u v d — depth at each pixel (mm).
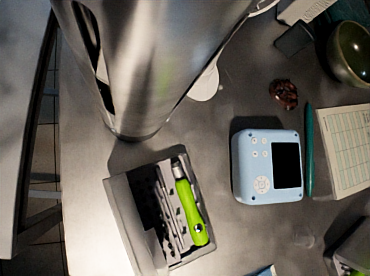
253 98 293
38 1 312
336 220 303
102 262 212
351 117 339
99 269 210
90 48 85
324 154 314
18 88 286
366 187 326
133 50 56
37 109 321
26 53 296
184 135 258
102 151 230
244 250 256
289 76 319
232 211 259
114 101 103
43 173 980
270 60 313
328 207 302
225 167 266
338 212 306
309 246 282
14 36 294
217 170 263
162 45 53
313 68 337
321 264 284
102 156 229
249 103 290
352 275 280
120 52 57
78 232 211
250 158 231
